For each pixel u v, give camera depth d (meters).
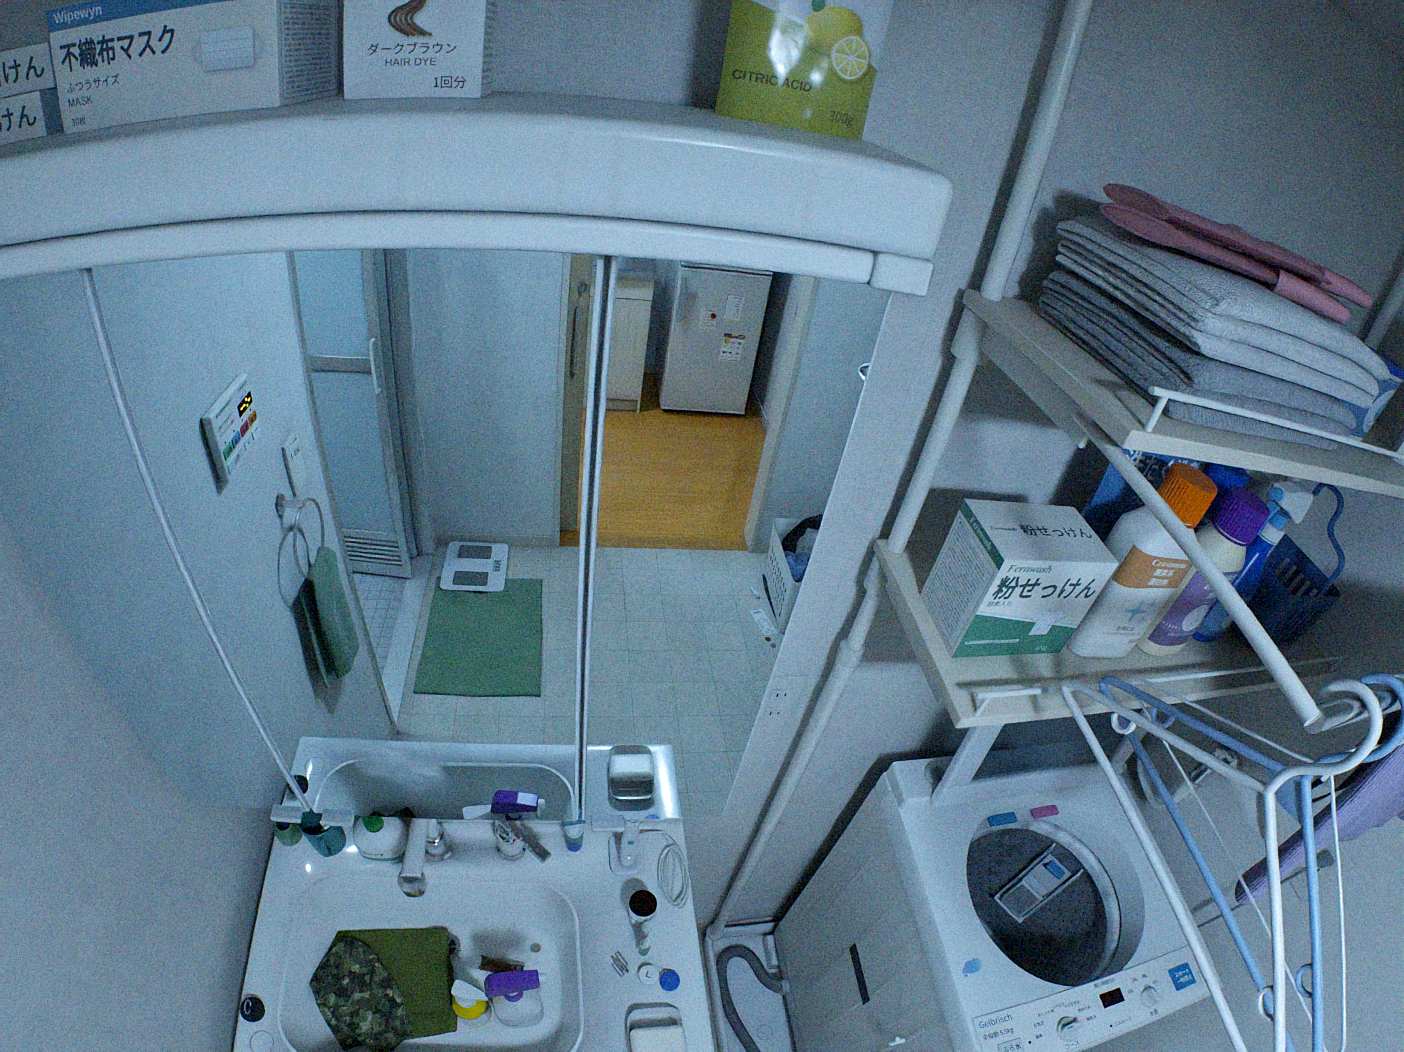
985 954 0.878
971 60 0.474
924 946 0.931
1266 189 0.557
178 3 0.261
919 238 0.362
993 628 0.650
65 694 0.551
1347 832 0.509
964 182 0.551
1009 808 1.096
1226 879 0.928
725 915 1.554
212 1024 0.747
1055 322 0.559
